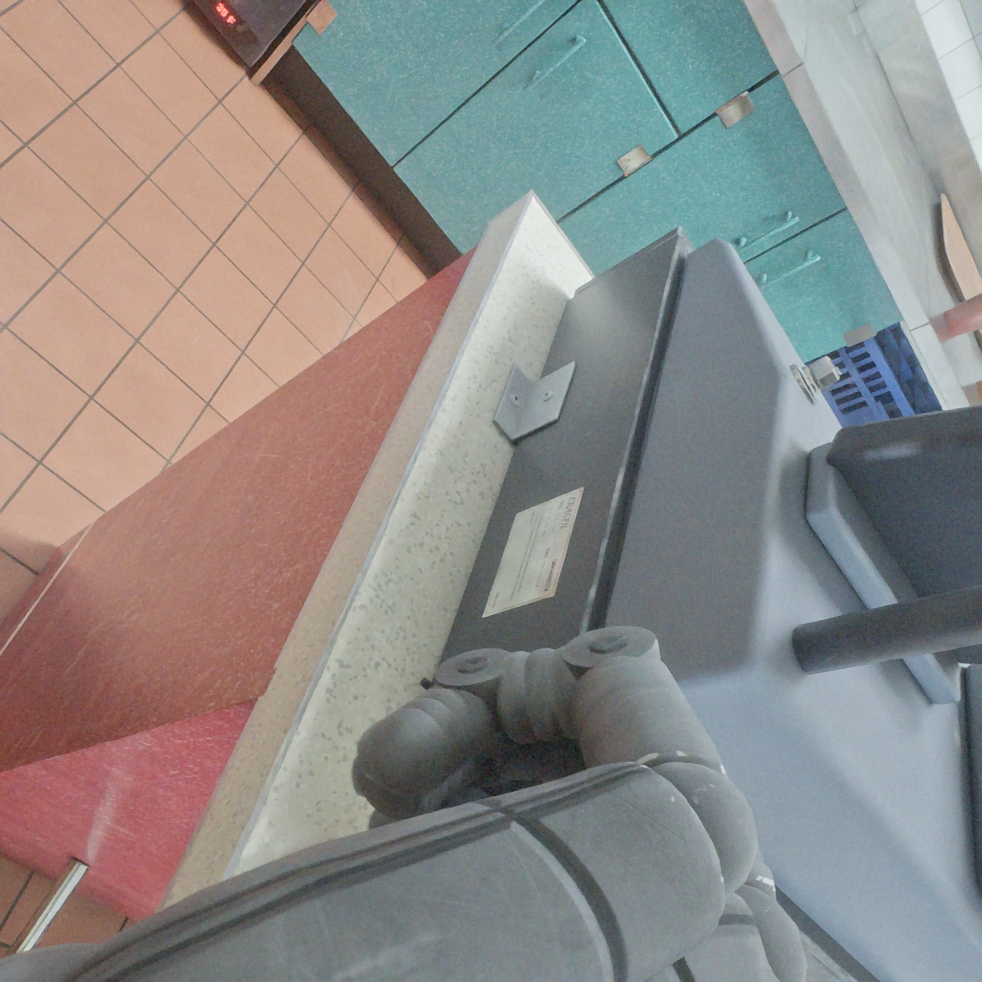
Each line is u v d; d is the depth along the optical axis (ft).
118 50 5.047
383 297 6.292
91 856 2.830
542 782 0.408
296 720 1.302
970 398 6.044
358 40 5.318
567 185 5.670
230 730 1.588
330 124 6.104
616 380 1.715
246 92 5.736
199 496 2.679
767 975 0.242
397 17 5.151
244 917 0.196
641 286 1.902
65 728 2.130
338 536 1.639
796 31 4.669
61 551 3.972
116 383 4.554
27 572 4.001
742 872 0.233
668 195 5.536
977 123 6.620
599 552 1.397
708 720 1.187
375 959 0.190
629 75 5.045
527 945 0.199
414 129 5.661
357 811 1.349
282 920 0.194
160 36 5.302
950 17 6.154
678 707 0.281
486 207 5.953
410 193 6.351
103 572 2.994
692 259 1.870
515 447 1.848
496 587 1.547
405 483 1.596
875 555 1.356
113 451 4.454
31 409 4.188
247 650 1.605
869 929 1.610
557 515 1.553
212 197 5.319
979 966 1.604
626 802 0.222
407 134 5.701
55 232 4.491
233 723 1.557
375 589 1.483
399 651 1.492
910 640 1.062
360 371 2.262
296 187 5.882
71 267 4.513
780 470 1.278
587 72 5.096
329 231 6.026
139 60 5.143
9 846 3.093
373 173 6.308
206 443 3.132
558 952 0.201
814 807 1.298
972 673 1.754
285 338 5.501
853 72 5.571
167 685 1.797
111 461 4.434
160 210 5.011
